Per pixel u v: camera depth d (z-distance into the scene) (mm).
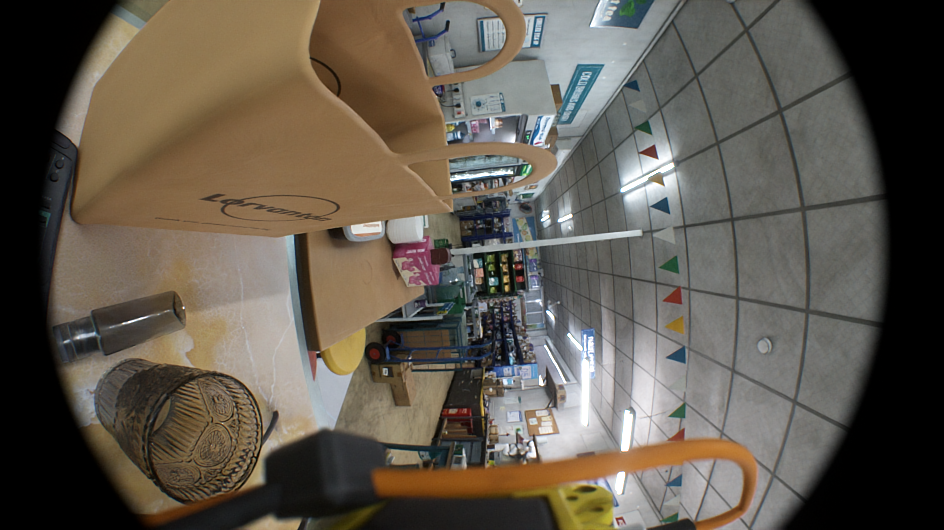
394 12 138
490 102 2280
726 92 1269
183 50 61
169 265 165
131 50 72
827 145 646
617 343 3785
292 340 324
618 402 3646
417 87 230
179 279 175
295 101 63
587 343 4133
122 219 111
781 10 614
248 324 253
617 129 3100
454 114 2296
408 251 766
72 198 76
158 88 62
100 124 73
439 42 1819
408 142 304
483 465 2860
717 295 1681
